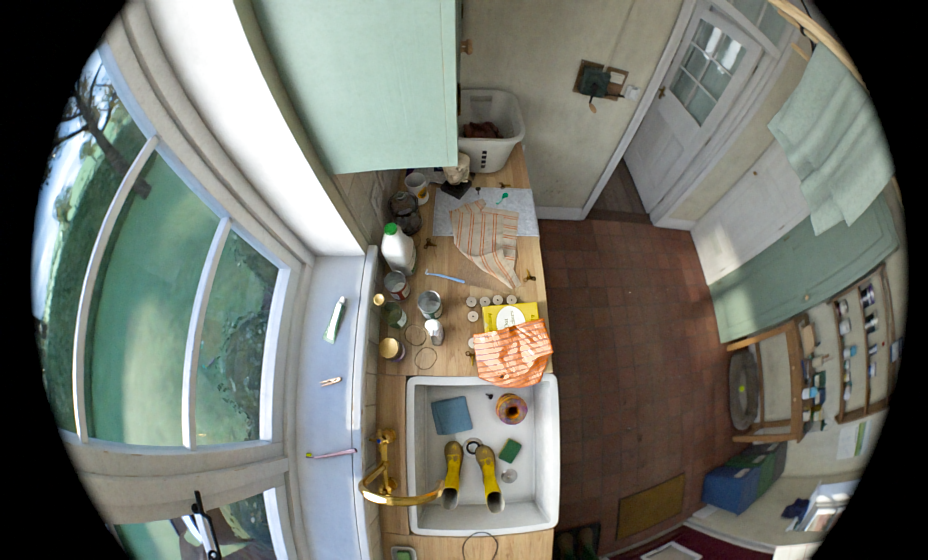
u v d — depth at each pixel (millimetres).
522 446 991
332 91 347
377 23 251
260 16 177
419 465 831
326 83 330
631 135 1328
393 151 494
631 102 1123
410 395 852
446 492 807
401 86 360
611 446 1510
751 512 663
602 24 748
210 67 191
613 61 919
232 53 192
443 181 1172
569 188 1864
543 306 972
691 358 1737
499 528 668
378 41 279
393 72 334
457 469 888
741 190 1451
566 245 2111
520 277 1015
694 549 744
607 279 2002
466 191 1157
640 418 1578
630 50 836
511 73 1066
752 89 735
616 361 1755
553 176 1756
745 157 1217
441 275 1002
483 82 1120
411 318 946
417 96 381
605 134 1370
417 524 669
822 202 206
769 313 1215
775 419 1140
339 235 702
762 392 1395
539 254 1054
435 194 1159
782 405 1104
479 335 887
